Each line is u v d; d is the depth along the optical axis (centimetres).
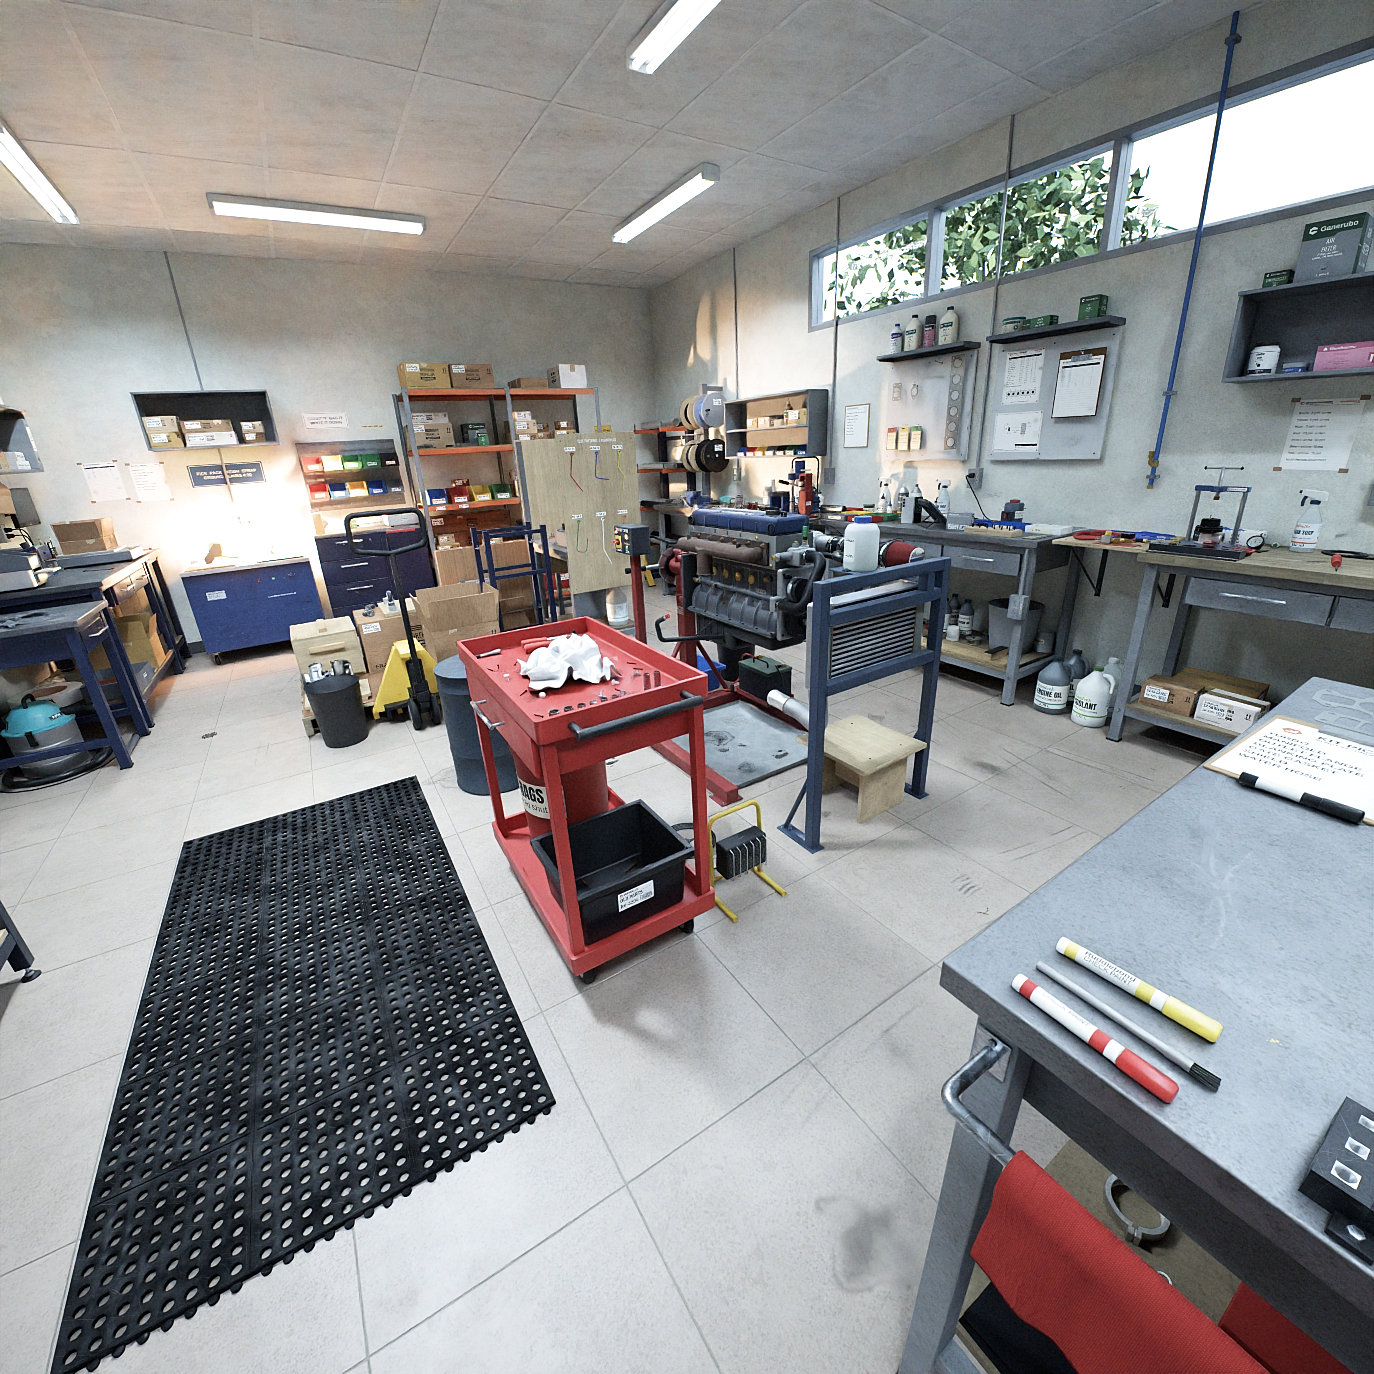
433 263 492.7
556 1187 118.3
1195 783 84.8
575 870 185.5
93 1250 108.5
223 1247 108.3
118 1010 161.5
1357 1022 48.8
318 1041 150.2
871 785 226.7
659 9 216.2
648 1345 95.2
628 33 230.2
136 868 222.4
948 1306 74.6
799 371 468.8
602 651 186.4
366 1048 149.1
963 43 242.9
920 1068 137.9
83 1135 129.3
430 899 199.1
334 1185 118.4
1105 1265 42.4
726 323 527.4
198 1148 125.7
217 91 245.7
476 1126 129.0
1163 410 275.5
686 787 261.1
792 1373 91.2
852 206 393.7
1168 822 76.7
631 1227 111.3
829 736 241.3
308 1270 105.9
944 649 350.6
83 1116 133.4
